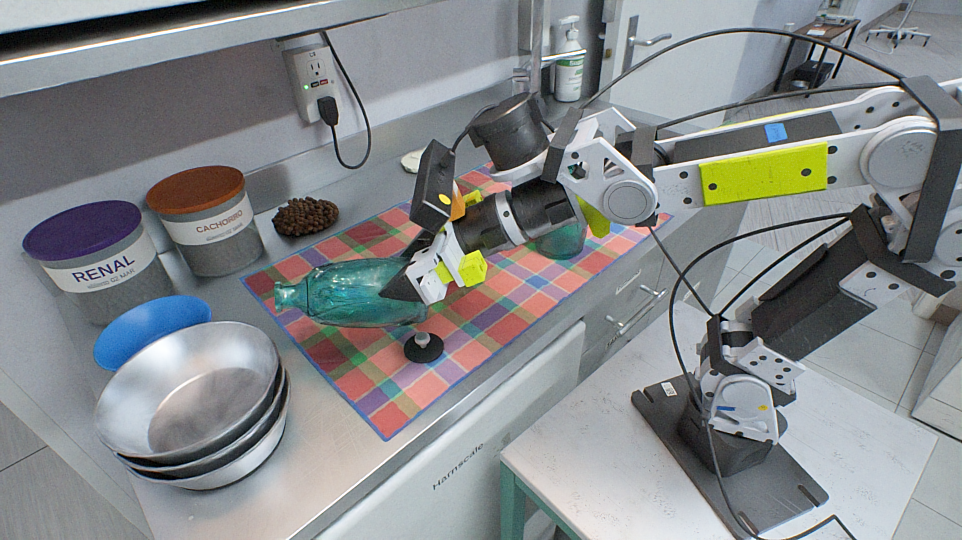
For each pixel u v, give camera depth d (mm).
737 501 553
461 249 497
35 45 370
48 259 606
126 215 674
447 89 1115
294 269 774
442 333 652
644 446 622
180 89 751
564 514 560
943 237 346
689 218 846
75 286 641
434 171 465
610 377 709
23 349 759
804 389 679
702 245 1031
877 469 586
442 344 623
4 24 336
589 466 603
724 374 504
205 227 711
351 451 522
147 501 487
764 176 368
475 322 666
